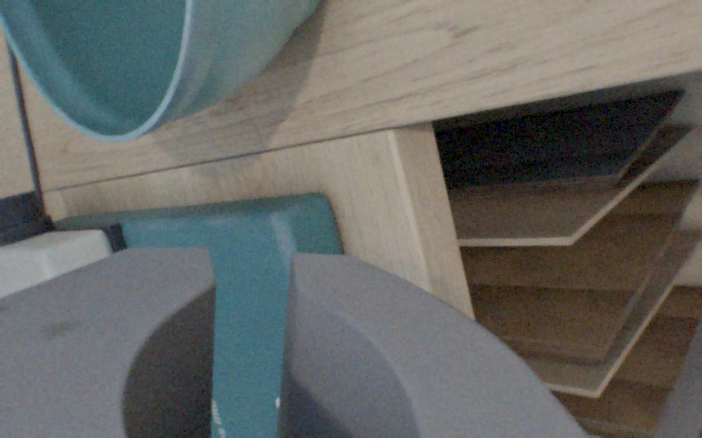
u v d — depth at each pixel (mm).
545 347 654
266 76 330
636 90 912
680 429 738
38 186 597
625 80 210
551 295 733
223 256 335
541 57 226
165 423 76
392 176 294
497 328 706
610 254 776
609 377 604
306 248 304
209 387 92
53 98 272
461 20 243
